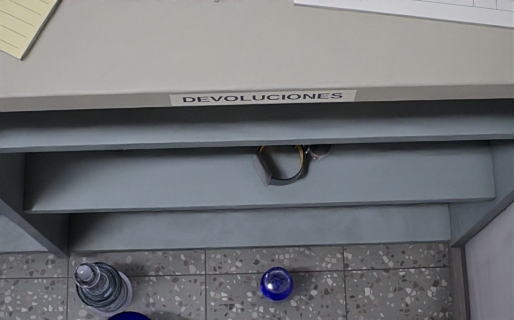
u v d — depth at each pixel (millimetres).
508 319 1237
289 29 666
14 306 1570
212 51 661
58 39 665
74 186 1221
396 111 944
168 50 661
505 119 941
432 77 654
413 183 1220
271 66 657
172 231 1507
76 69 657
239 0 673
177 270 1588
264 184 1216
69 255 1511
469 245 1464
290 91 657
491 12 665
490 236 1329
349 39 664
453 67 657
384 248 1599
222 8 671
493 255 1314
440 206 1518
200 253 1597
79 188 1220
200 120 941
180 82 654
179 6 672
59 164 1230
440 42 663
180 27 667
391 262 1591
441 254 1595
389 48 661
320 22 668
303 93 662
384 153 1233
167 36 665
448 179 1222
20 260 1594
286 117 942
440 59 659
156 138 936
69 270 1589
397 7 666
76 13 671
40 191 1219
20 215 1198
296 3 667
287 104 946
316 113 943
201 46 662
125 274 1586
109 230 1508
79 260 1594
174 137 936
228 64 658
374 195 1215
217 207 1221
